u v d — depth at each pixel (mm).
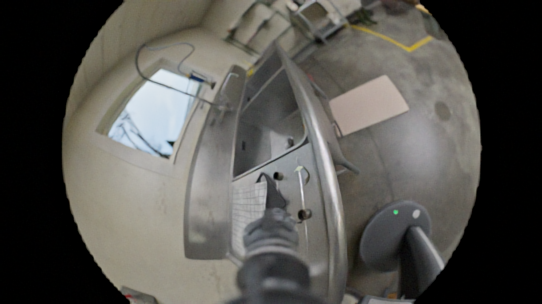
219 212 557
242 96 1078
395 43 508
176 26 717
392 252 262
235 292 338
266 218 118
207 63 1043
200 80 588
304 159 310
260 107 847
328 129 518
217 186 620
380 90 777
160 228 330
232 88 1068
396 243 276
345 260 130
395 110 645
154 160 450
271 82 668
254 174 483
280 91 731
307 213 230
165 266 222
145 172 392
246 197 477
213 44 1306
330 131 532
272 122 998
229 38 1720
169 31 682
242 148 804
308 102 336
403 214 330
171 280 184
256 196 400
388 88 700
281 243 88
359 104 968
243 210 469
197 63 938
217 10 1054
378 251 344
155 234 293
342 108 1131
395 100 642
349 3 742
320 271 155
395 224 347
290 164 345
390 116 686
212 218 515
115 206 177
